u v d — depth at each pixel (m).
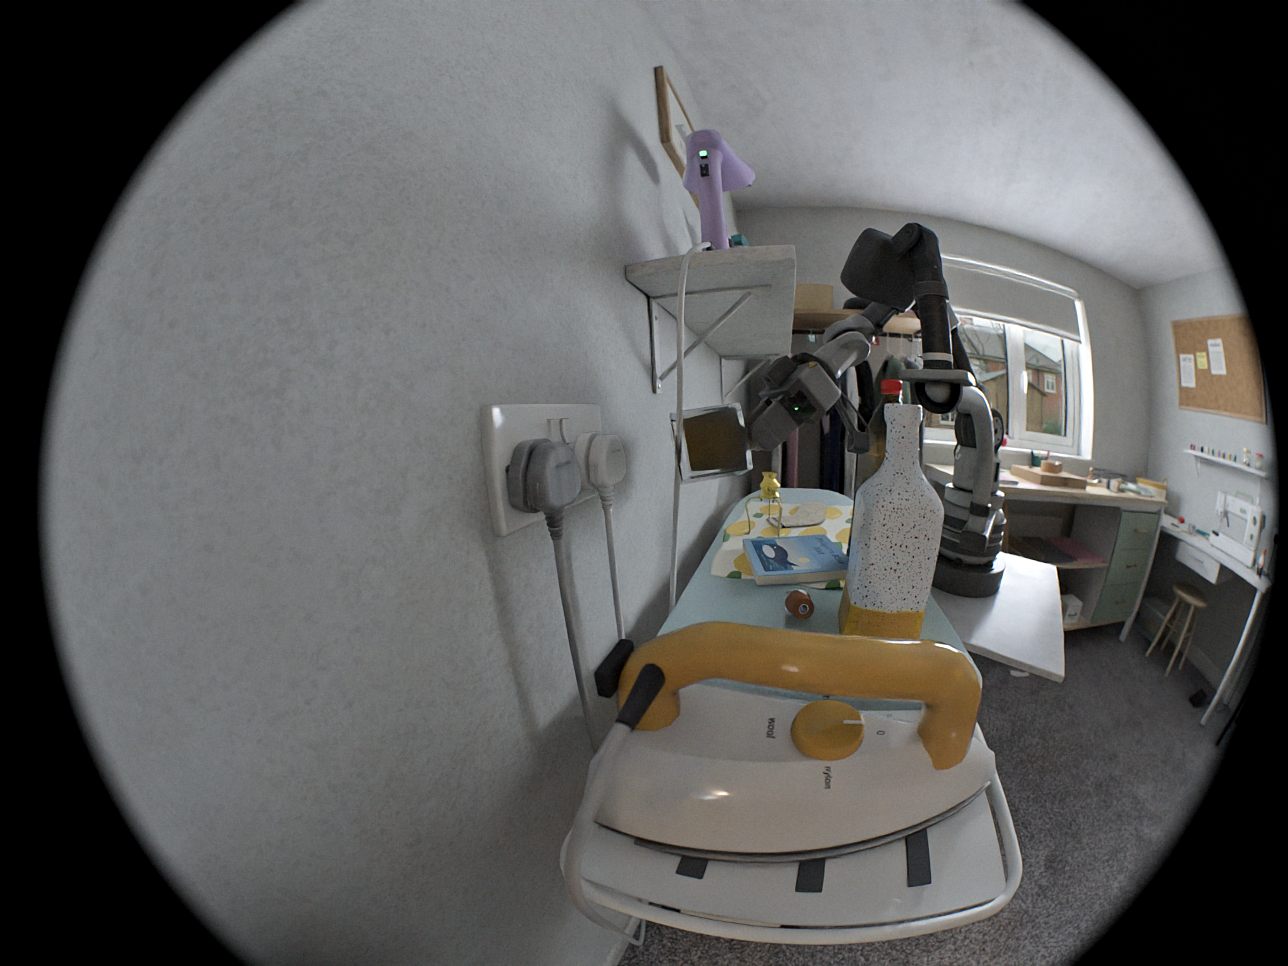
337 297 0.100
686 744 0.162
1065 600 0.996
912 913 0.067
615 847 0.151
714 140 0.341
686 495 0.664
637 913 0.104
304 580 0.101
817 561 0.487
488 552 0.215
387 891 0.082
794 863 0.128
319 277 0.088
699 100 0.727
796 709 0.177
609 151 0.299
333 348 0.106
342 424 0.118
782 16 0.269
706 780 0.143
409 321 0.143
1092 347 0.918
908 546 0.267
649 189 0.424
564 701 0.296
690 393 0.669
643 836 0.147
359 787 0.101
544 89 0.170
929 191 0.977
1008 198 0.714
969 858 0.082
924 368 0.237
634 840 0.157
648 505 0.483
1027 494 0.960
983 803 0.115
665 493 0.548
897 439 0.274
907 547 0.267
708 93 0.685
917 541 0.262
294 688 0.086
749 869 0.130
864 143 0.806
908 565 0.270
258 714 0.065
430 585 0.170
